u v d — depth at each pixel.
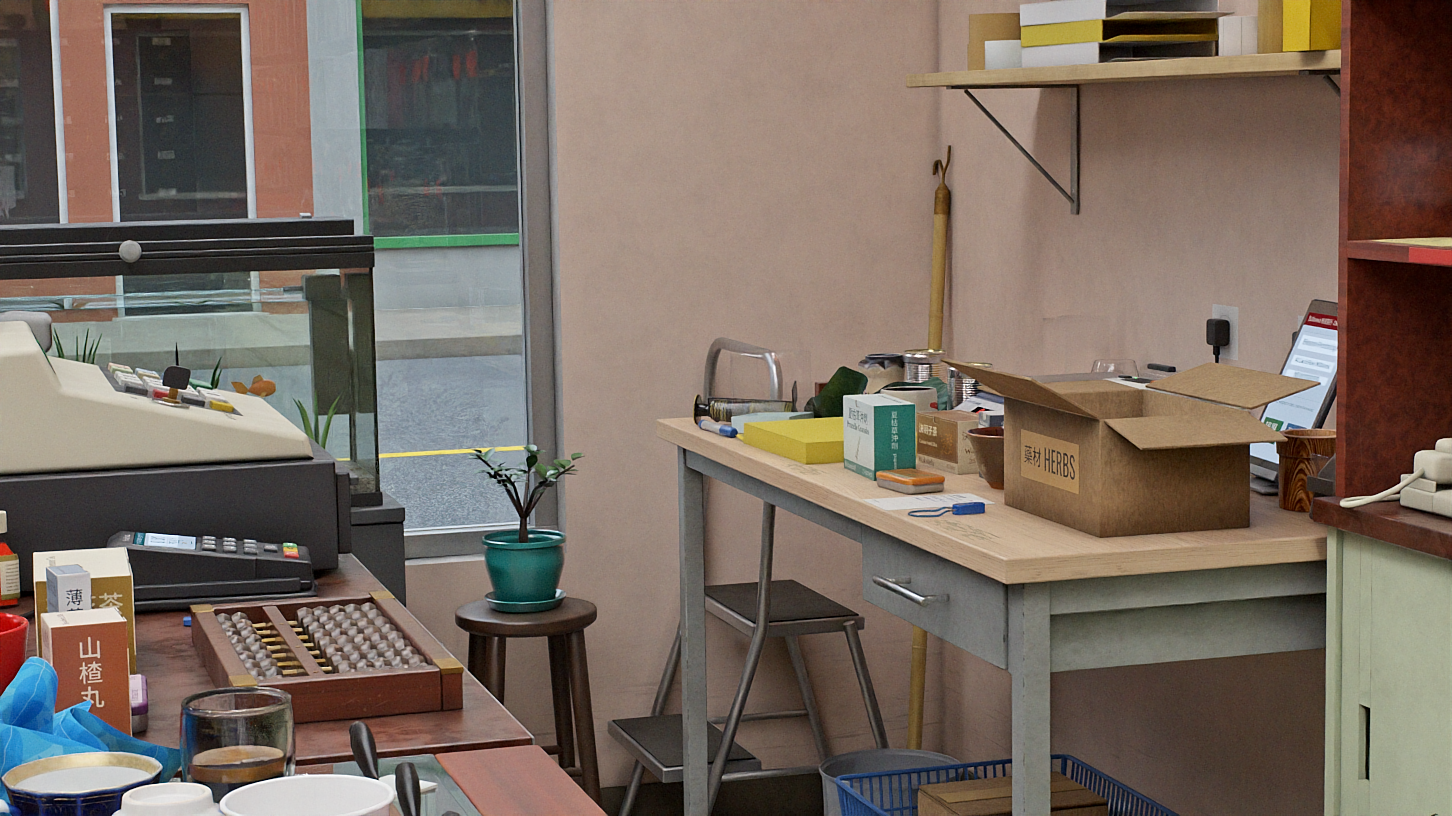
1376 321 2.913
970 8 4.626
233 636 1.857
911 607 3.217
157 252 4.023
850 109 4.743
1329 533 2.940
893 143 4.776
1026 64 3.871
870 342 4.804
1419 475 2.811
